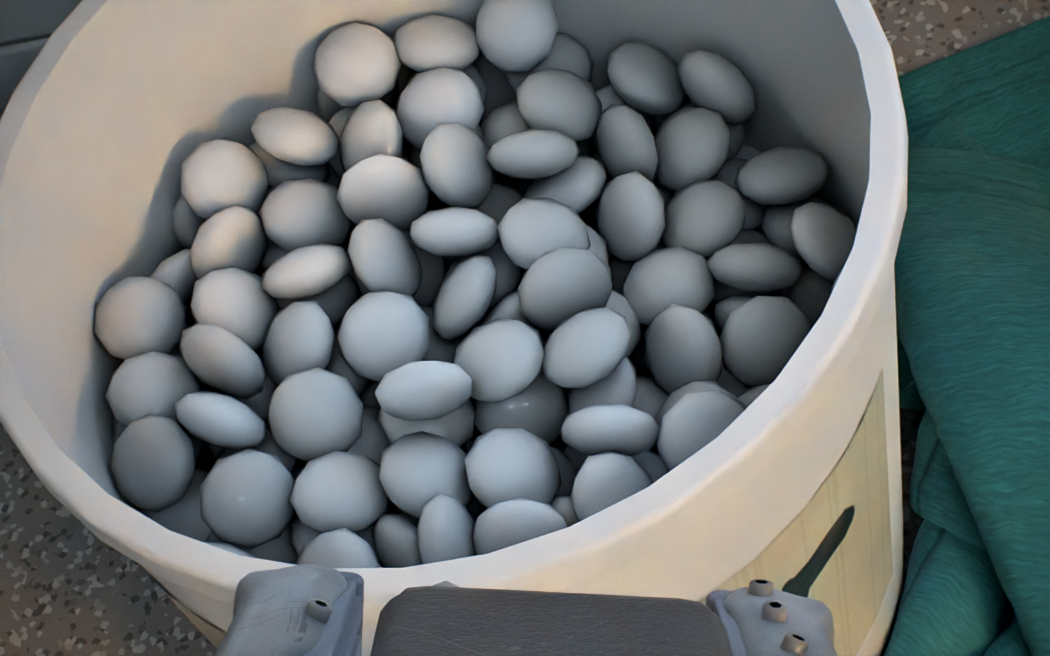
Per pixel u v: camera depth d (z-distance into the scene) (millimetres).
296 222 589
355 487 545
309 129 598
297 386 557
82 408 565
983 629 634
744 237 589
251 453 553
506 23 603
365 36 609
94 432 568
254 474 549
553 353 550
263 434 559
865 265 483
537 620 152
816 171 580
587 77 616
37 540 730
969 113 741
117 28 571
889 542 601
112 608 712
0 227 540
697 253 579
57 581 721
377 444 565
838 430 511
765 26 574
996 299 659
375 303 565
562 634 150
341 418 555
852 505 545
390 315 563
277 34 608
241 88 613
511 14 603
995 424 637
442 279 591
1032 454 632
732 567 508
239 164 599
